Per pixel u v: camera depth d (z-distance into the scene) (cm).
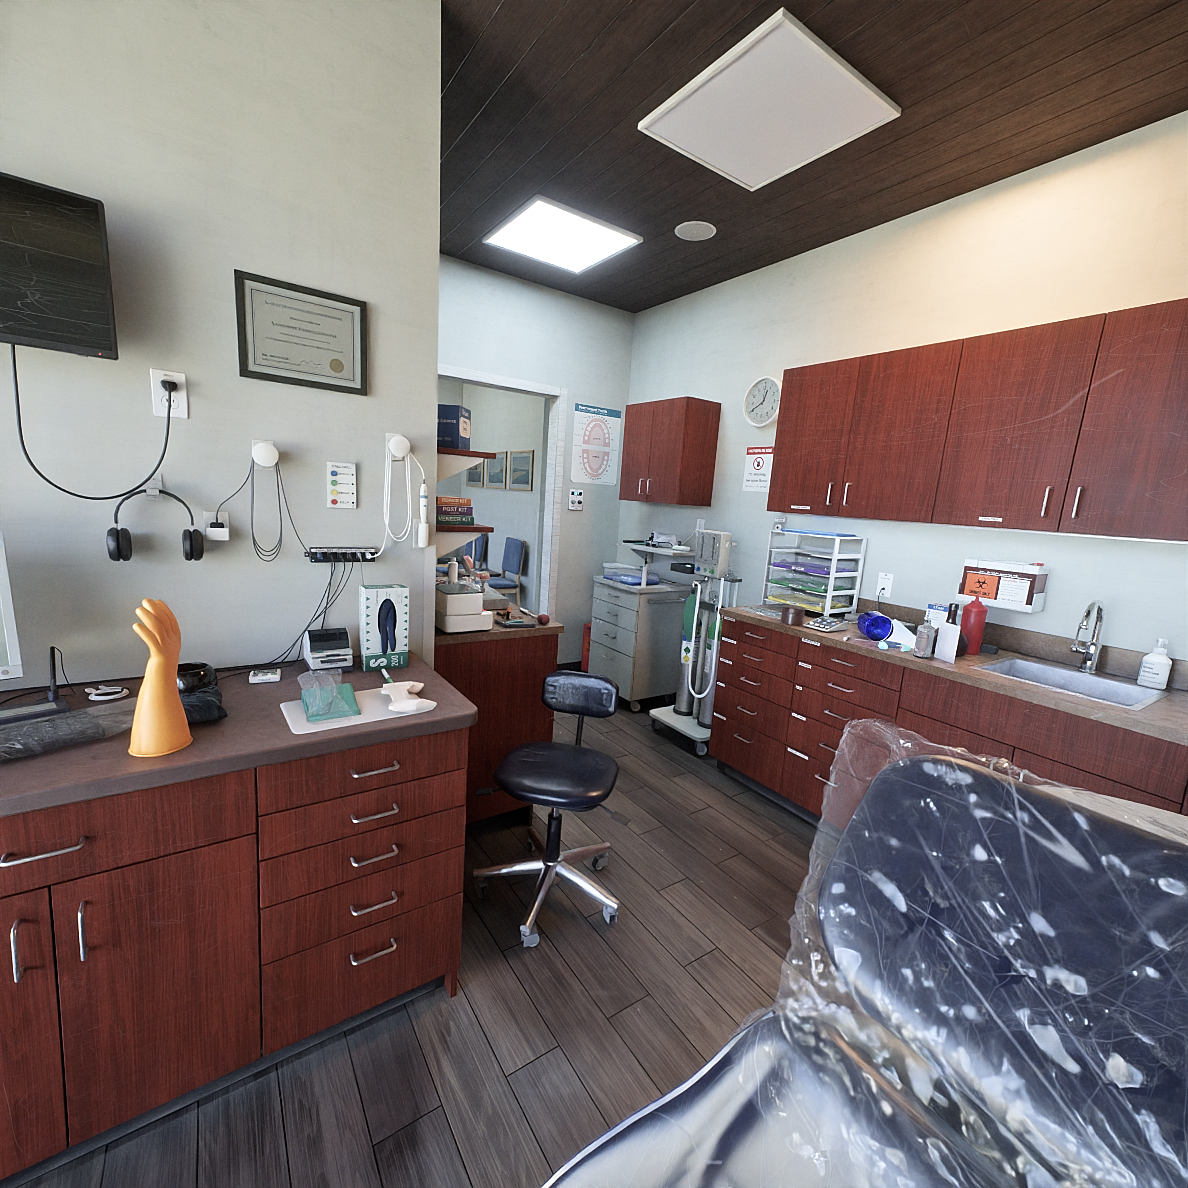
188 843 115.4
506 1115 132.9
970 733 198.9
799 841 247.4
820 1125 33.7
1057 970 29.2
